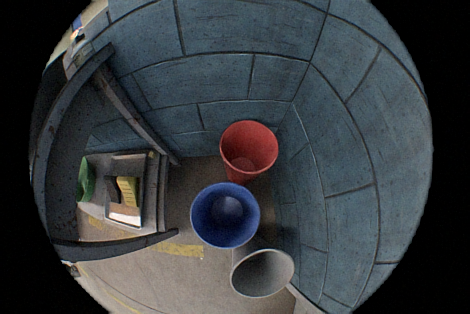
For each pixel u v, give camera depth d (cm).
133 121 41.5
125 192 53.6
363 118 16.4
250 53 30.2
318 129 34.3
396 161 7.8
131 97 37.1
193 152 87.5
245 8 16.9
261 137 62.8
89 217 59.4
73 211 10.5
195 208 43.3
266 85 41.4
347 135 22.3
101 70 17.9
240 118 58.4
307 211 39.9
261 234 70.4
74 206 11.6
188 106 48.1
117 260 47.5
